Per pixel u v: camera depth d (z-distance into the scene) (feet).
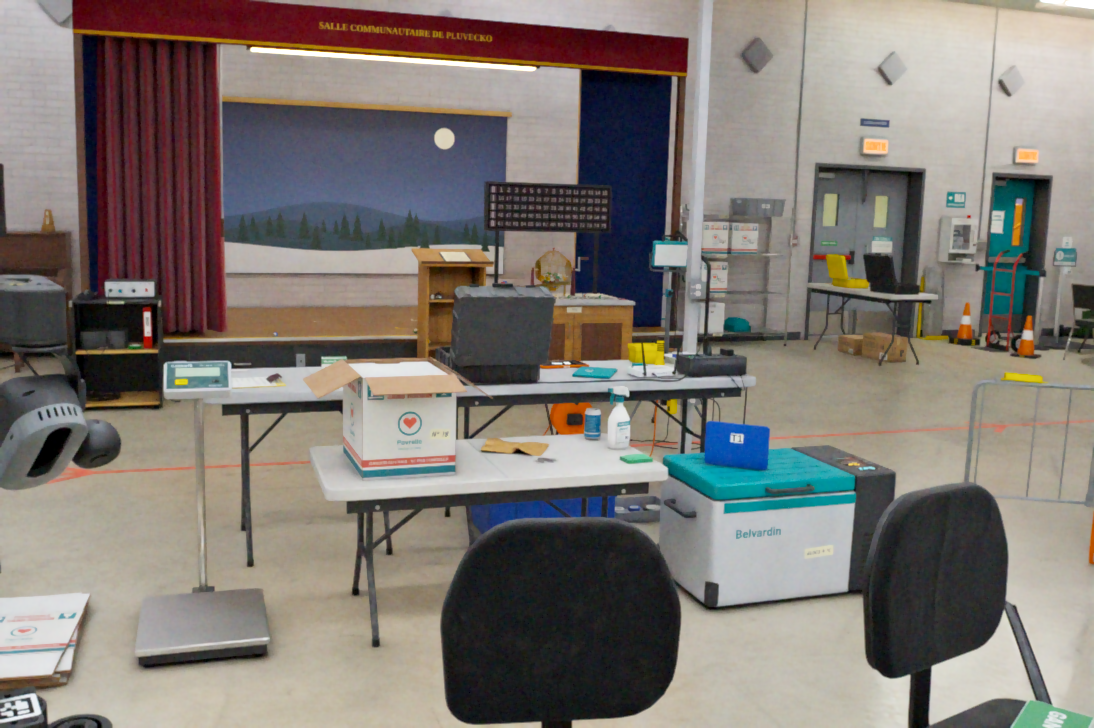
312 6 25.688
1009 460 20.813
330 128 33.335
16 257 29.947
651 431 22.694
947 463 20.424
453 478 11.178
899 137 40.360
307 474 18.296
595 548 5.682
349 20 26.025
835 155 39.555
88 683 10.143
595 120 29.585
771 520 12.544
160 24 24.634
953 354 37.161
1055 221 43.494
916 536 6.354
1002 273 43.964
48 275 30.299
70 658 10.374
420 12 33.750
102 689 10.030
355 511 10.854
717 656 11.224
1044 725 6.145
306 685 10.272
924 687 6.837
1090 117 43.274
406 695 10.129
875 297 33.823
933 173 41.127
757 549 12.543
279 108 32.735
